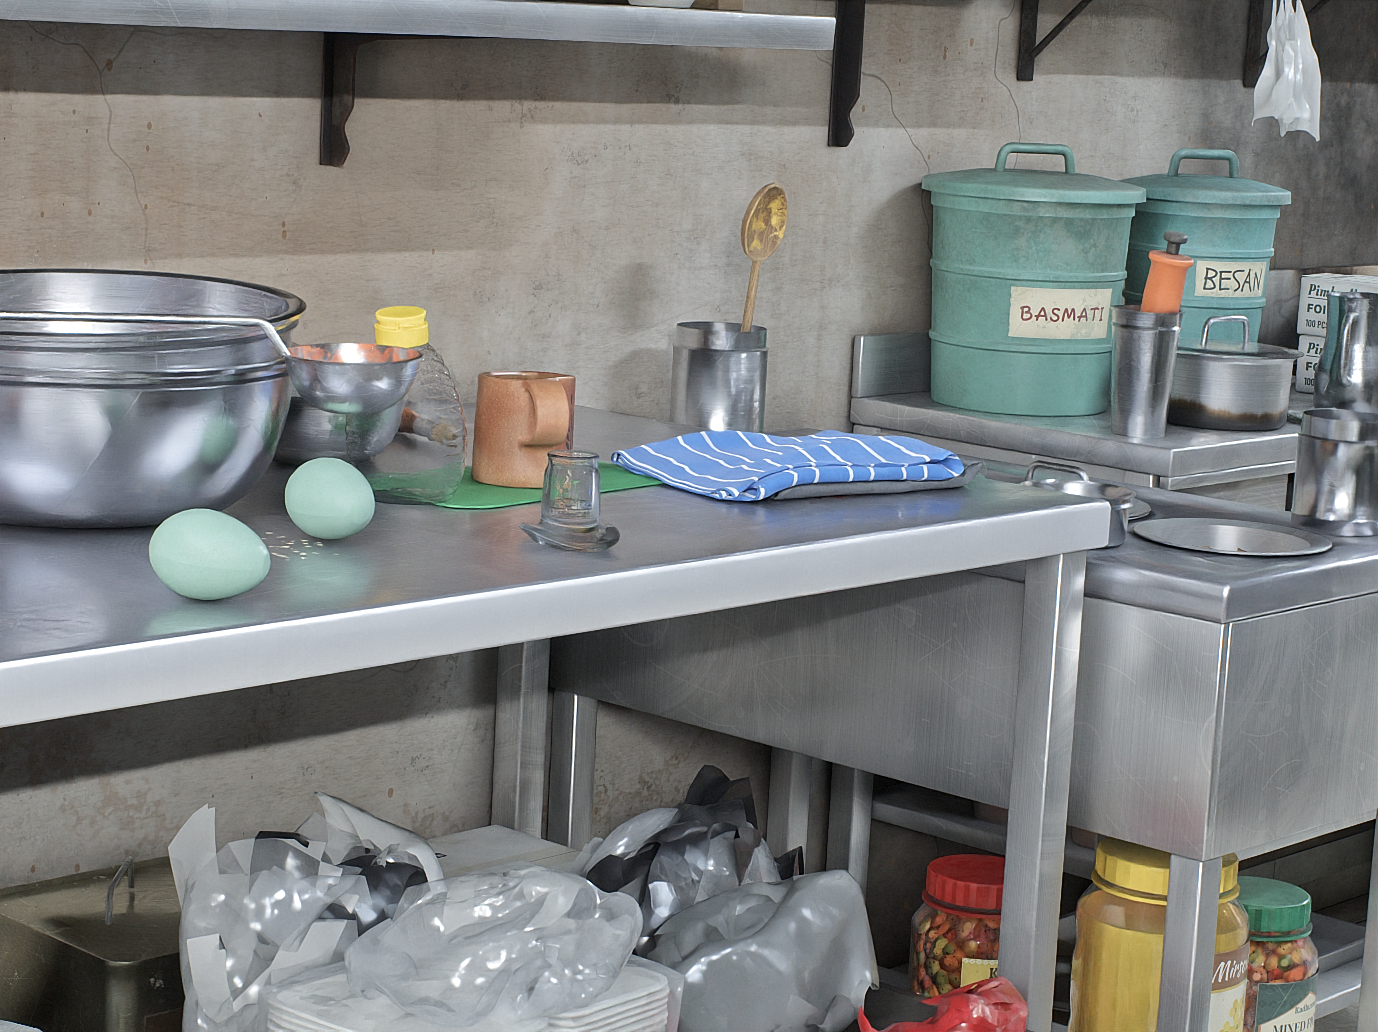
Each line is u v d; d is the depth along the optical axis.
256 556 1.977
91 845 2.761
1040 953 2.659
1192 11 3.850
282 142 2.801
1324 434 2.852
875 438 2.652
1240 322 3.555
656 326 3.209
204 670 1.908
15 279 2.421
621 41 2.583
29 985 2.569
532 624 2.118
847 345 3.446
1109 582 2.664
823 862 3.556
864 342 3.442
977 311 3.368
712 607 2.256
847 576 2.368
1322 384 3.546
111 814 2.772
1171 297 3.215
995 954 2.903
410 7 2.401
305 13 2.325
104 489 2.173
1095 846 3.377
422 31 2.414
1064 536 2.575
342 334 2.890
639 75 3.133
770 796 3.442
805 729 2.924
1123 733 2.673
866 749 2.874
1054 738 2.626
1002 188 3.313
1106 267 3.368
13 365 2.132
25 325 2.429
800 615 2.916
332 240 2.863
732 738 3.401
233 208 2.771
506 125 3.006
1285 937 2.881
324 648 1.979
